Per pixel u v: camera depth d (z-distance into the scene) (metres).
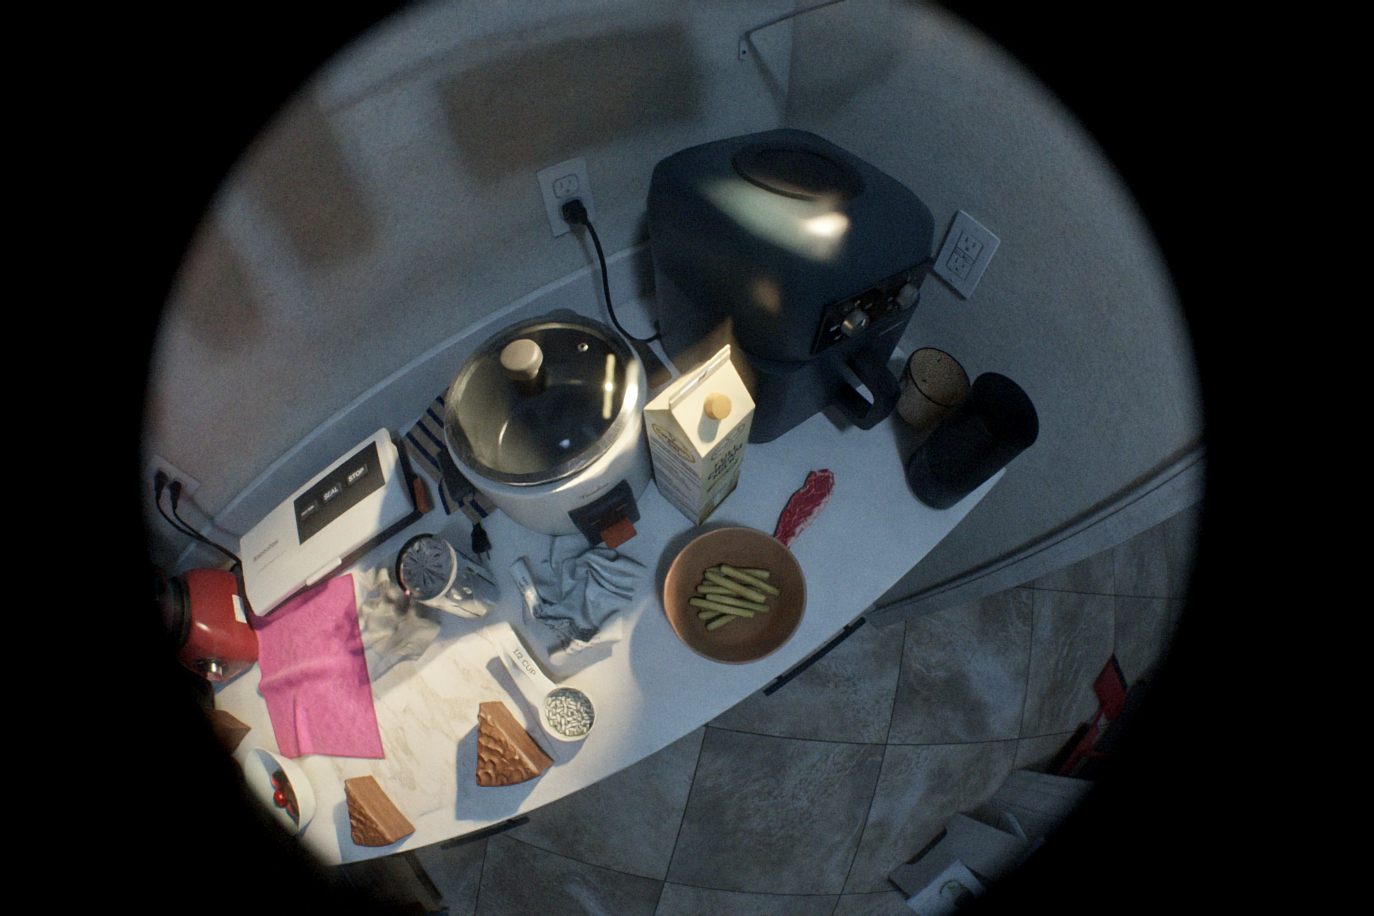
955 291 0.520
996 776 1.025
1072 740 1.001
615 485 0.472
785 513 0.564
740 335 0.448
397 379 0.584
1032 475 0.538
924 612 0.997
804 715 1.226
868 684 1.251
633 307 0.742
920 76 0.335
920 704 1.199
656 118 0.489
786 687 1.271
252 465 0.504
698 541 0.494
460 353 0.626
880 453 0.606
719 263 0.400
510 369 0.395
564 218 0.555
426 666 0.495
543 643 0.513
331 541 0.506
